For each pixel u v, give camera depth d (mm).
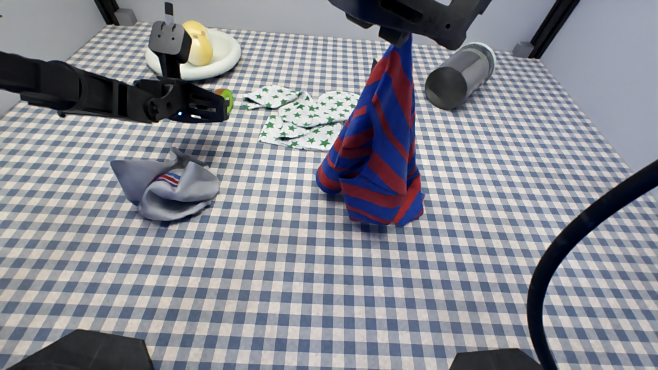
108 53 760
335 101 687
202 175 469
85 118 603
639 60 613
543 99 762
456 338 388
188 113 462
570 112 734
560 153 634
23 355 345
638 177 101
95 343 349
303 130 609
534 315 152
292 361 359
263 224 476
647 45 599
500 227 503
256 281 417
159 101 364
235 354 360
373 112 309
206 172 475
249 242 454
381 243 469
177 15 862
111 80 296
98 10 820
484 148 628
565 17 799
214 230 463
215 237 456
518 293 432
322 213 497
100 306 383
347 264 443
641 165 597
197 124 614
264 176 539
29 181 497
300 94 673
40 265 411
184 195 446
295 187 528
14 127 573
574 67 772
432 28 167
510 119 698
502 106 730
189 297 398
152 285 404
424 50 887
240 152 572
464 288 431
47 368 272
